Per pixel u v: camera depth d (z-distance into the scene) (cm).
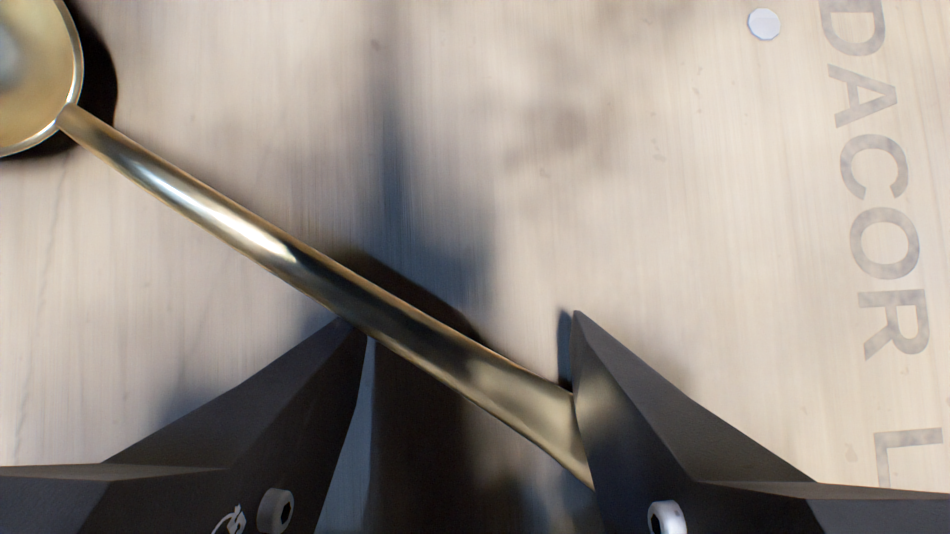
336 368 10.4
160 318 13.0
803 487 6.3
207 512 6.5
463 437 13.1
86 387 12.7
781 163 14.4
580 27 14.5
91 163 13.4
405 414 13.1
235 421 7.9
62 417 12.6
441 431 13.1
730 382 13.6
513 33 14.4
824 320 13.9
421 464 13.0
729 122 14.4
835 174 14.4
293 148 13.7
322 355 10.0
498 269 13.6
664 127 14.3
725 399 13.5
